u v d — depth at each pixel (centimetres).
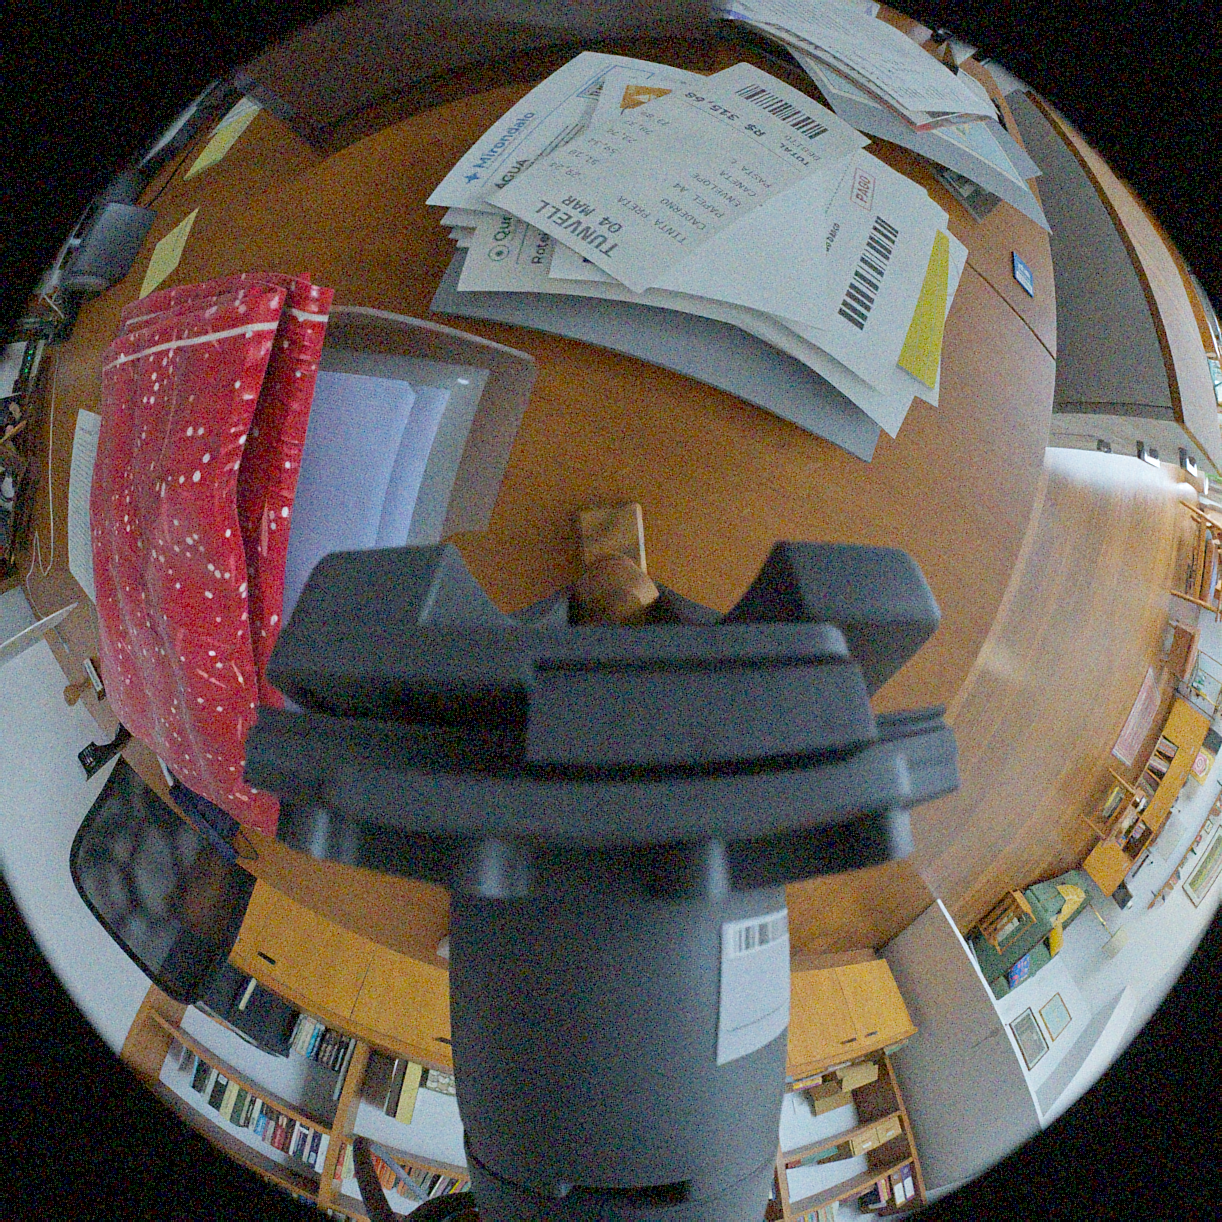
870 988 130.1
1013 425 16.2
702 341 14.5
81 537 16.5
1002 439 16.6
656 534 18.7
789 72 7.7
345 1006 72.0
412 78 6.1
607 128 8.9
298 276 8.6
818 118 7.4
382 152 10.6
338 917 30.4
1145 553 89.1
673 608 10.8
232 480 10.2
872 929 154.9
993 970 146.1
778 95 6.9
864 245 10.9
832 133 7.8
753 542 18.8
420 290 14.7
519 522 18.5
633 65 6.9
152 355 6.8
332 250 13.1
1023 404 15.6
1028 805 134.0
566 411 17.0
